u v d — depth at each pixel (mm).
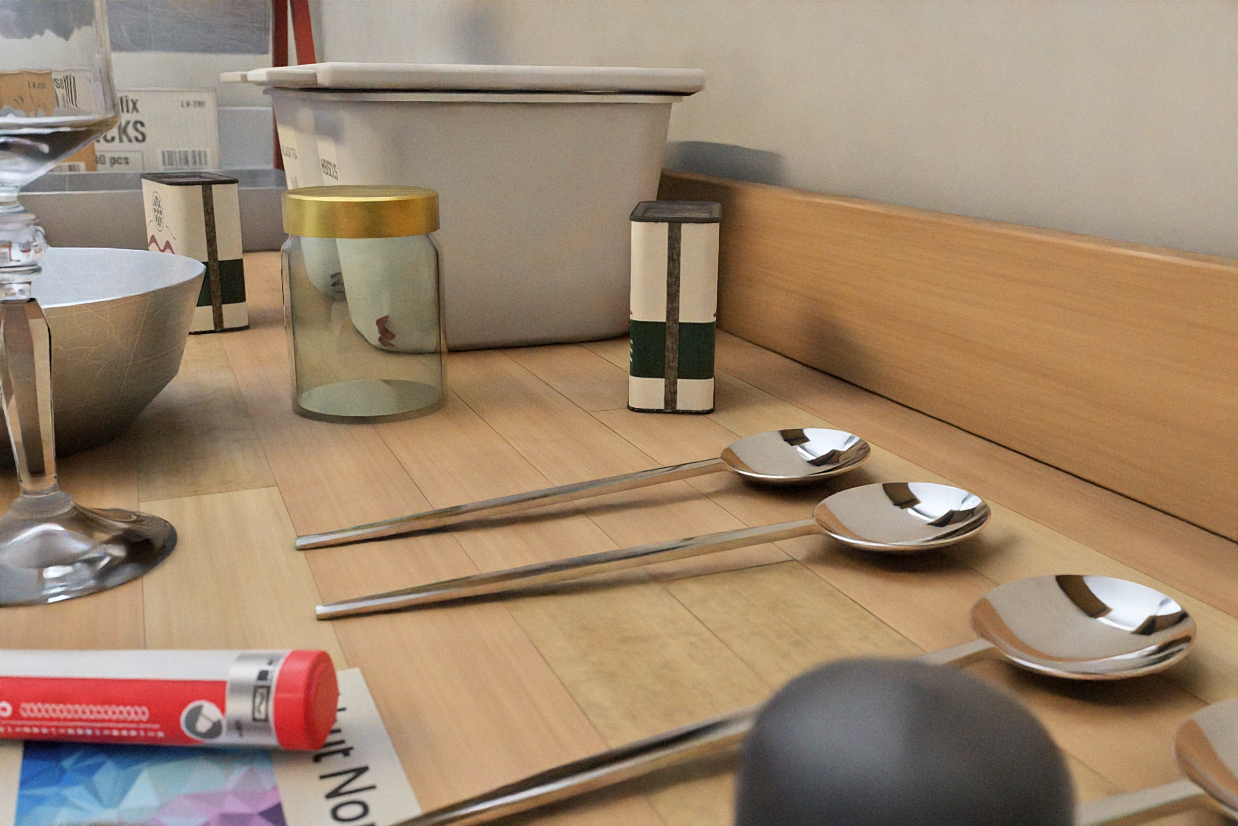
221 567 314
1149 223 383
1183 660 268
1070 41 407
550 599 297
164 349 407
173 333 410
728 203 606
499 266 559
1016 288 412
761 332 586
